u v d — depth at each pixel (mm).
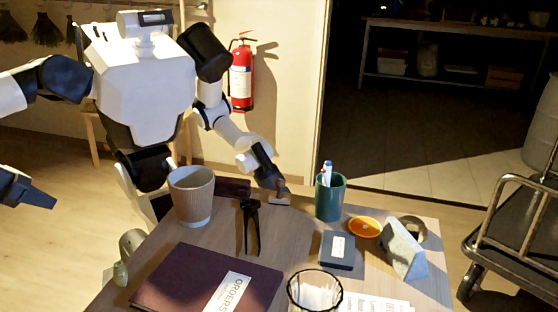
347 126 3682
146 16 944
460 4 6118
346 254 773
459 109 4200
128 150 1112
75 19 2648
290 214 909
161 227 851
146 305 644
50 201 670
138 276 721
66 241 2138
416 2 6274
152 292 669
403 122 3817
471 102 4419
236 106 2425
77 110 3000
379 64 4483
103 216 2349
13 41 2734
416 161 3106
